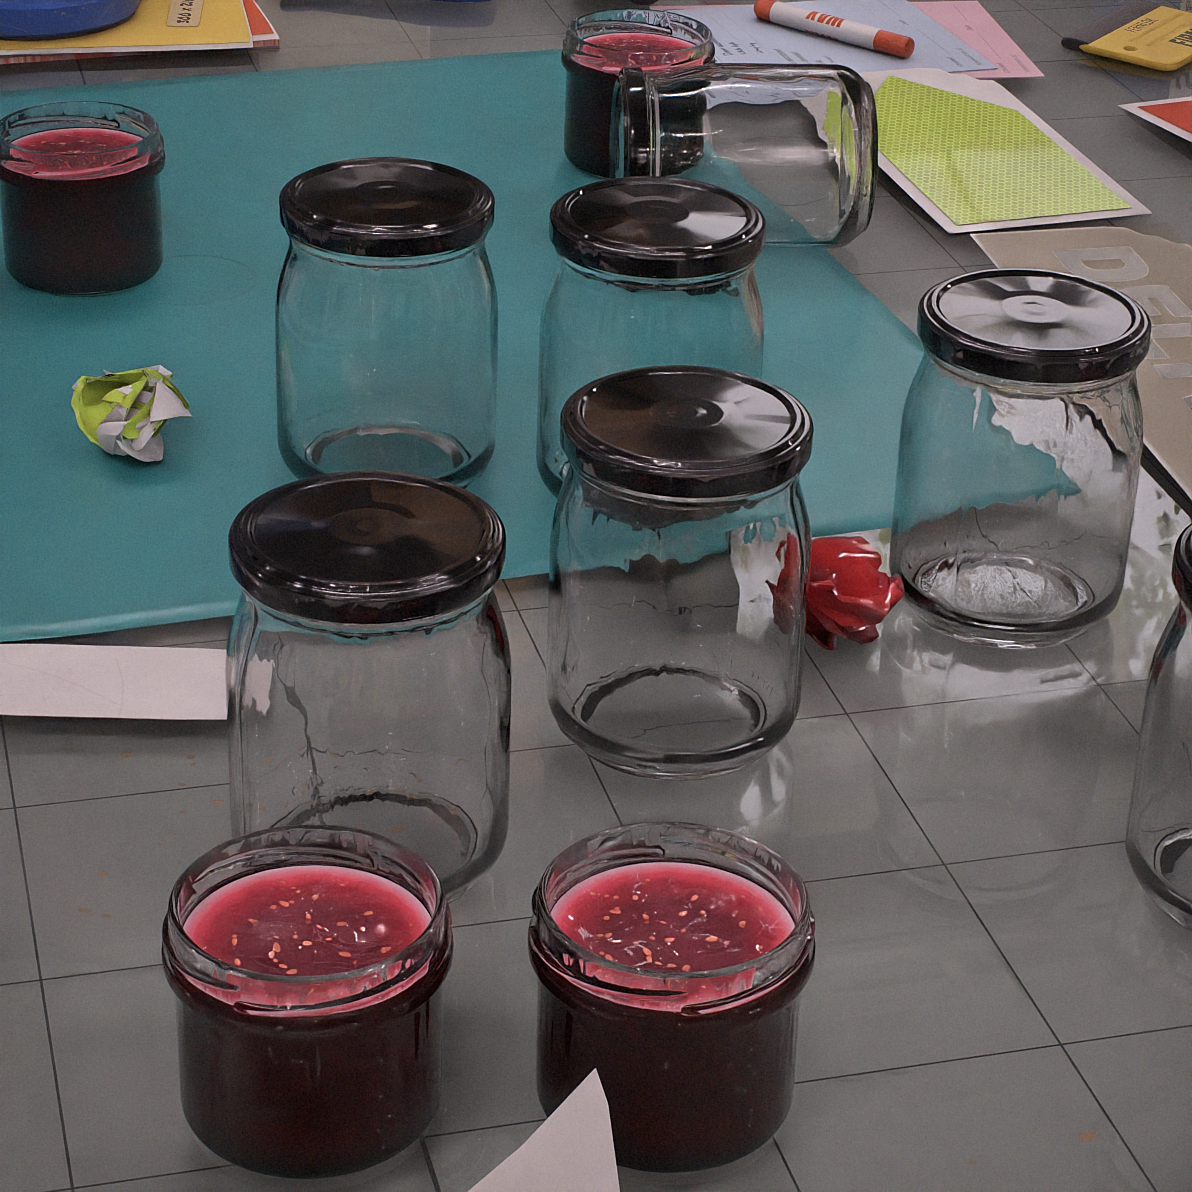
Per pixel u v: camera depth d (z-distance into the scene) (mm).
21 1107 830
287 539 863
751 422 946
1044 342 1013
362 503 885
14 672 1025
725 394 965
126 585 1087
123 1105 832
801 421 946
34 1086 839
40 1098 834
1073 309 1039
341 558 853
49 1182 802
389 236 1085
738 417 949
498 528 875
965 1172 818
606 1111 707
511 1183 729
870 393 1263
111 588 1084
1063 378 1005
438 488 896
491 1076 850
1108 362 1008
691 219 1105
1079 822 982
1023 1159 824
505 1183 731
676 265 1077
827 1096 846
